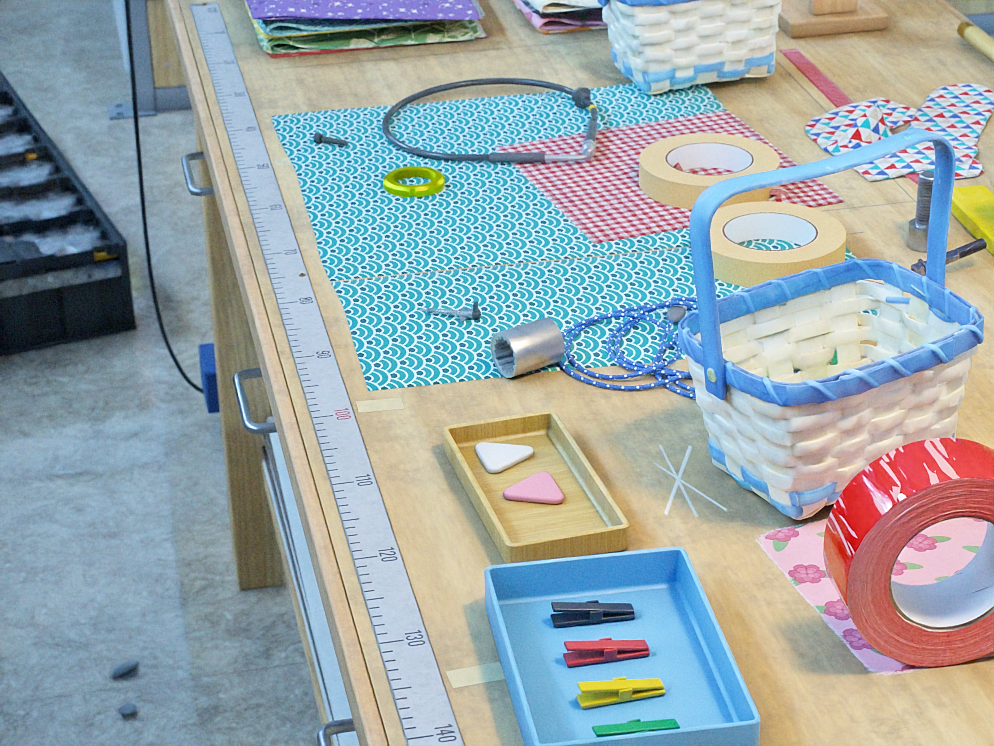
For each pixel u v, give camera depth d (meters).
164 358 3.480
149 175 4.158
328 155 2.084
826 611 1.385
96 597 2.873
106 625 2.814
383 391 1.660
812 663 1.336
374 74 2.283
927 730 1.275
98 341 3.538
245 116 2.178
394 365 1.696
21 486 3.132
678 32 2.162
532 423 1.585
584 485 1.521
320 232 1.924
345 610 1.397
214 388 3.230
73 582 2.906
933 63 2.281
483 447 1.562
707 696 1.303
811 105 2.179
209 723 2.625
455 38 2.368
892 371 1.425
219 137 2.133
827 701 1.302
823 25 2.358
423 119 2.164
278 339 1.741
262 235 1.919
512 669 1.287
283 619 2.819
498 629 1.336
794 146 2.084
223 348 2.715
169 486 3.124
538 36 2.381
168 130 4.365
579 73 2.274
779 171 1.428
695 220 1.404
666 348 1.713
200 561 2.946
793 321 1.566
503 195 1.990
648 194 1.977
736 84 2.236
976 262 1.845
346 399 1.646
